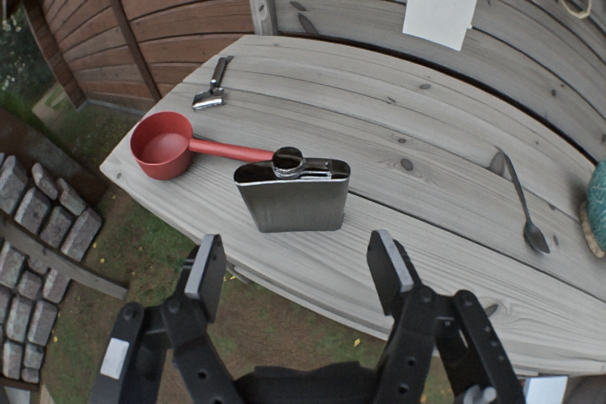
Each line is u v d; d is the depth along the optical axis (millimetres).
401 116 348
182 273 90
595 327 129
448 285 216
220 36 847
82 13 863
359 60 448
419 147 314
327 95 380
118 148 357
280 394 51
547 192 263
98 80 1655
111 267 1088
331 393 51
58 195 886
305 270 237
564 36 189
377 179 288
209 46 909
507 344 170
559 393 456
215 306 94
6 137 500
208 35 866
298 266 239
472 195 270
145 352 69
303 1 459
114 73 1407
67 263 631
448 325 73
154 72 1216
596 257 187
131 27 922
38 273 775
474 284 213
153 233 1194
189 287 80
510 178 282
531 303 187
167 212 279
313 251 246
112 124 1817
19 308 561
